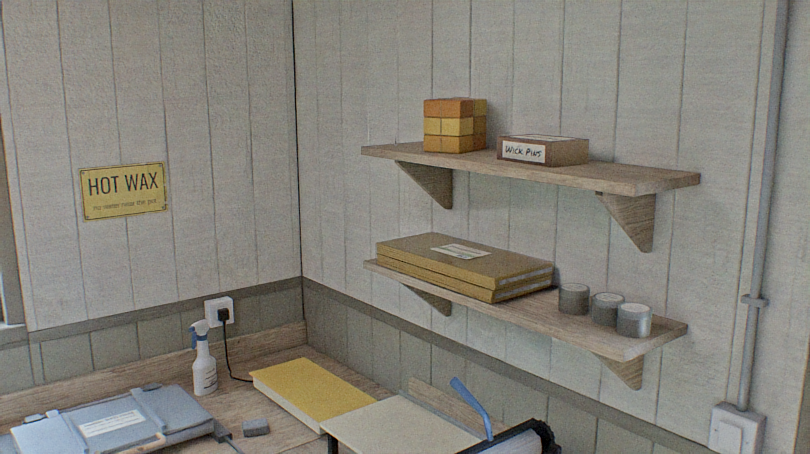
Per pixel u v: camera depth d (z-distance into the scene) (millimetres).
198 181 2266
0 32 1839
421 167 1782
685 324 1369
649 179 1229
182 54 2163
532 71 1597
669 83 1337
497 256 1663
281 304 2539
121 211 2120
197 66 2200
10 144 1902
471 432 1719
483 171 1455
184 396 2037
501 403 1833
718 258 1307
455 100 1590
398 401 1900
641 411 1491
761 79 1198
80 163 2028
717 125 1273
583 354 1596
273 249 2482
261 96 2355
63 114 1976
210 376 2197
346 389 2113
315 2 2257
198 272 2318
